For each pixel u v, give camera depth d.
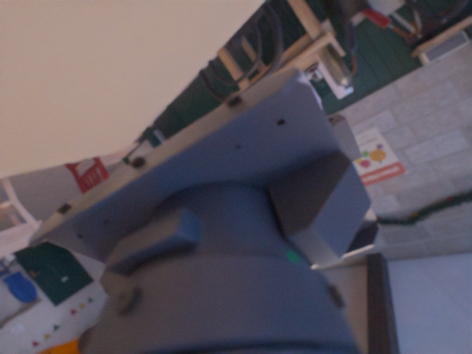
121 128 0.833
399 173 2.106
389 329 1.685
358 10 1.574
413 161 2.021
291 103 0.060
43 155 0.723
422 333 1.673
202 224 0.058
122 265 0.054
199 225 0.057
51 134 0.633
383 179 2.191
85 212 0.066
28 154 0.670
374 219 0.097
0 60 0.360
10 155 0.626
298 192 0.066
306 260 0.063
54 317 5.300
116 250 0.057
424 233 2.226
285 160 0.072
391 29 1.730
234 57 1.952
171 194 0.076
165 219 0.055
